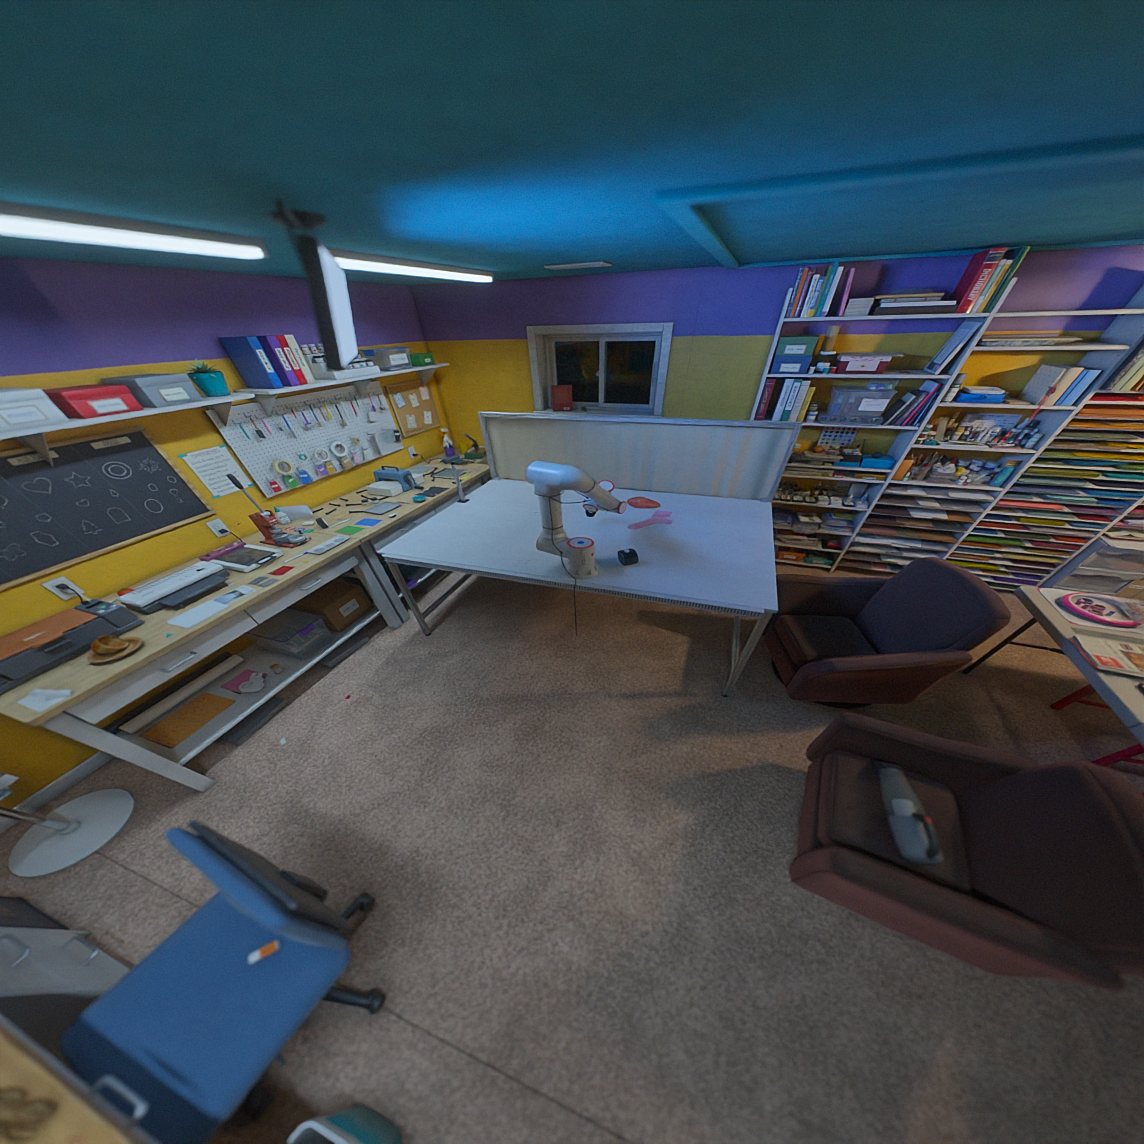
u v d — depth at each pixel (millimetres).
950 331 2188
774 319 2381
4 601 1550
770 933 1359
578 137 598
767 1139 1021
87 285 1535
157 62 402
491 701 2217
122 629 1569
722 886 1474
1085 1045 1136
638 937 1359
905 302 1981
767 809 1698
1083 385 1996
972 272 1891
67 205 841
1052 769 1225
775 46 407
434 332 3057
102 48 380
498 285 2696
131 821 1725
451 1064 1137
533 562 1989
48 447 1539
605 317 2640
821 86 482
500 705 2193
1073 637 1601
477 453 3414
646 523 2324
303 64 412
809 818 1467
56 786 1818
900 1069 1109
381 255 1575
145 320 1702
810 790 1573
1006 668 2321
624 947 1338
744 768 1853
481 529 2319
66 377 1547
